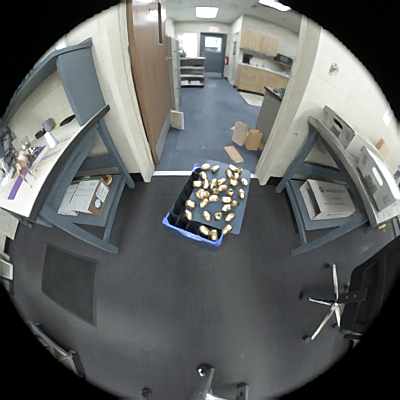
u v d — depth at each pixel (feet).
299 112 1.985
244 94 9.667
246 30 4.747
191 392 0.966
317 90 1.441
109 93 1.755
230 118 6.562
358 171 1.161
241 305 2.476
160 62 3.004
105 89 1.656
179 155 4.831
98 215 2.753
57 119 1.804
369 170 0.918
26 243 2.539
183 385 1.143
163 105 4.356
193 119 6.343
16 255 2.032
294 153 3.012
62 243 2.929
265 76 8.116
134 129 2.737
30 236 2.755
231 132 5.763
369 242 2.849
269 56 7.112
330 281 2.467
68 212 2.563
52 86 1.025
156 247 3.174
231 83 12.116
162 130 4.629
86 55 0.800
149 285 2.687
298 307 2.262
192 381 1.254
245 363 1.557
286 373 1.018
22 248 2.349
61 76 0.653
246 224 3.529
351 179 1.333
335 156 1.656
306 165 2.933
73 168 1.752
